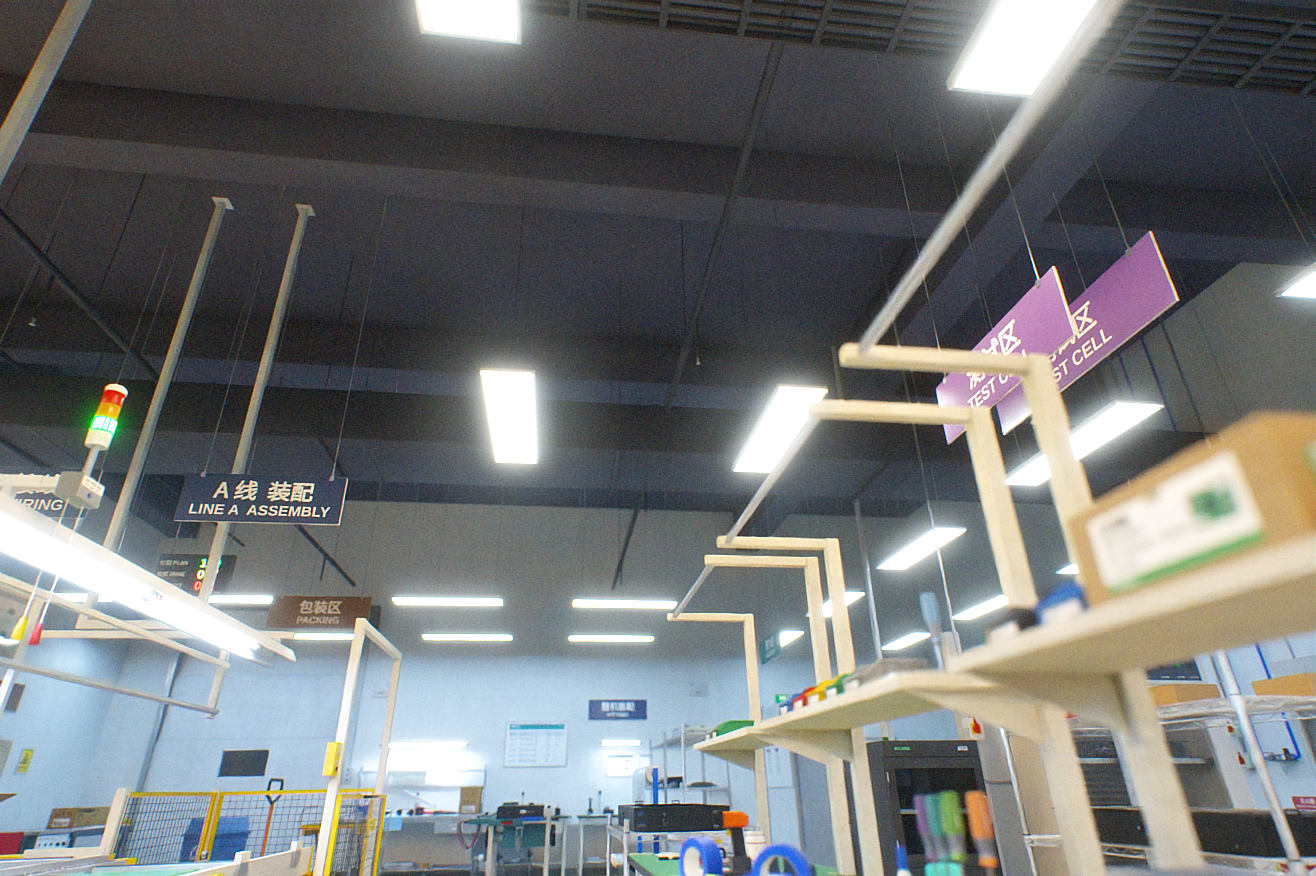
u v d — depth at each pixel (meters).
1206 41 2.840
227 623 3.551
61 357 7.038
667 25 2.746
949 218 1.005
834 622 2.241
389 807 10.079
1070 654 0.953
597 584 11.809
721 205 5.324
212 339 7.185
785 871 1.793
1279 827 1.915
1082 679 1.109
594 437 6.077
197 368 7.245
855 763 2.049
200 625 3.574
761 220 5.471
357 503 11.886
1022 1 2.174
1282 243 5.818
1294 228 5.860
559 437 6.035
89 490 2.329
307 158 4.892
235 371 7.305
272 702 10.394
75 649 9.407
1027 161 4.818
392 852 9.857
